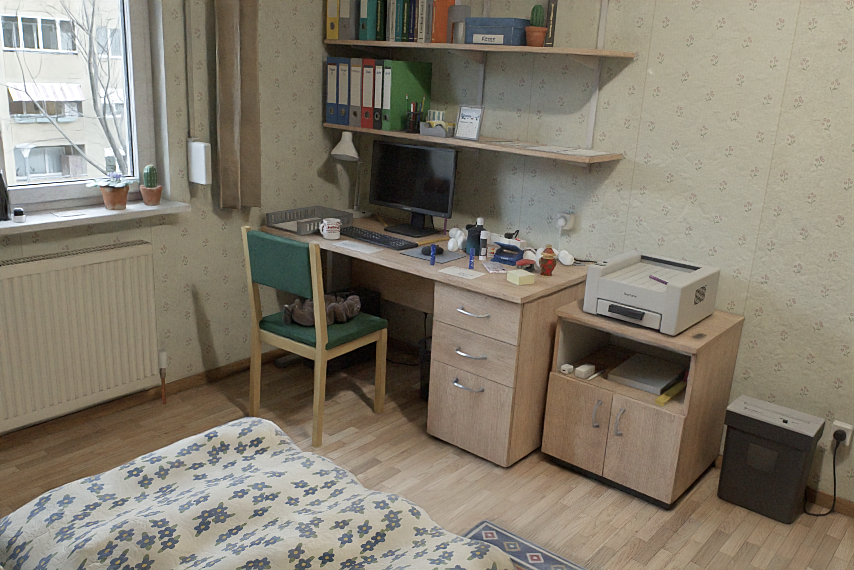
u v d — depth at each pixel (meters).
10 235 2.784
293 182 3.772
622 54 2.905
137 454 2.955
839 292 2.690
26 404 2.853
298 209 3.752
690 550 2.551
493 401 2.924
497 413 2.922
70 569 1.275
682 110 2.924
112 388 3.116
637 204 3.116
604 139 3.155
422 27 3.332
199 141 3.308
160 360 3.306
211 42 3.245
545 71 3.271
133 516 1.394
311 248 2.831
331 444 3.115
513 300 2.747
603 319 2.789
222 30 3.188
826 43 2.569
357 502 1.477
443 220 3.795
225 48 3.205
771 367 2.893
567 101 3.231
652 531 2.645
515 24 3.031
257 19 3.217
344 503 1.486
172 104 3.169
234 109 3.263
